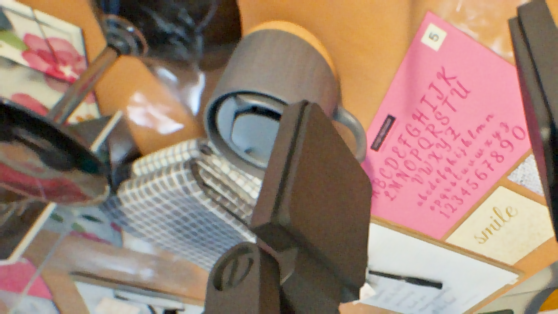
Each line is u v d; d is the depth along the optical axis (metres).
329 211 0.082
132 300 0.708
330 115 0.293
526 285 1.327
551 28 0.062
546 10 0.066
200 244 0.449
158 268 0.624
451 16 0.294
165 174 0.362
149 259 0.600
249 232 0.420
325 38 0.310
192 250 0.465
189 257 0.481
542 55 0.060
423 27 0.300
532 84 0.059
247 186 0.422
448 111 0.364
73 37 0.310
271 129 0.269
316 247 0.074
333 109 0.304
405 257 0.575
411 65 0.327
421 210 0.488
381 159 0.417
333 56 0.322
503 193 0.458
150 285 0.674
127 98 0.359
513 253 0.567
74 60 0.327
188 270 0.628
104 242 0.559
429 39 0.308
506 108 0.361
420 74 0.333
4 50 0.321
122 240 0.556
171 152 0.381
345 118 0.327
